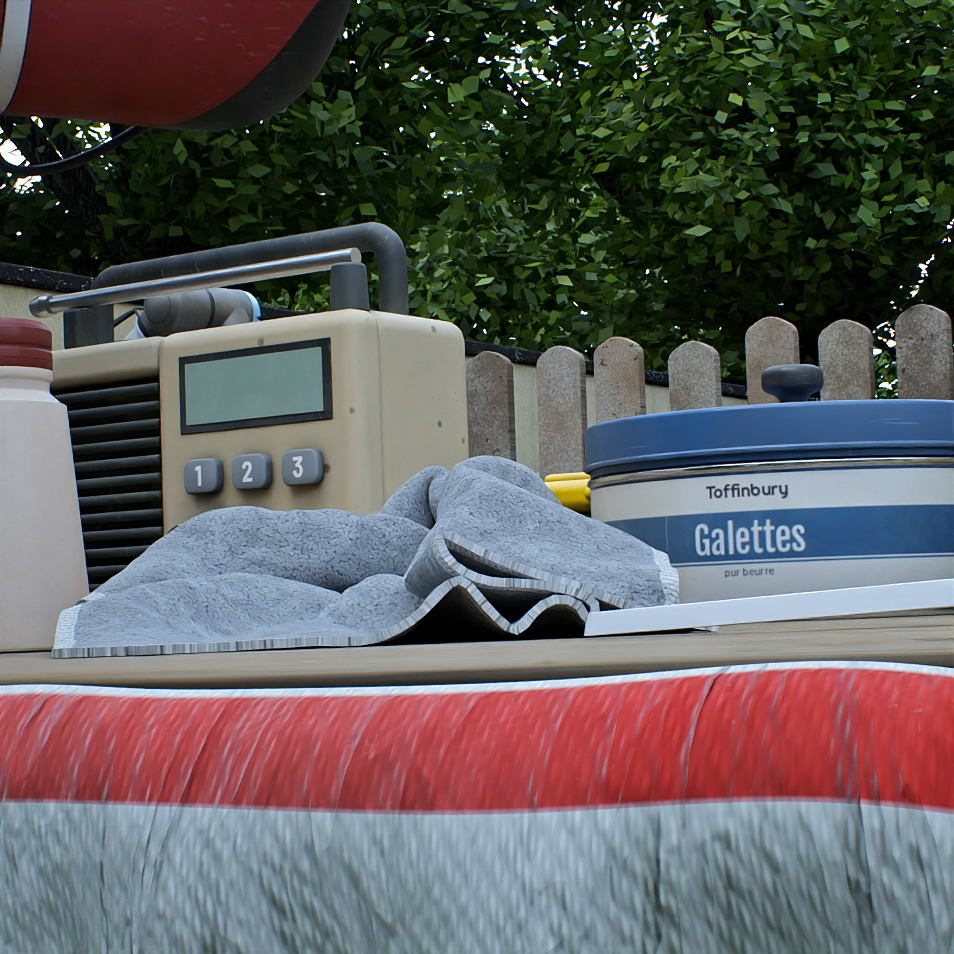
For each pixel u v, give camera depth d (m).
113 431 0.920
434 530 0.616
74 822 0.289
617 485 0.812
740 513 0.772
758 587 0.769
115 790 0.286
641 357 3.090
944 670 0.240
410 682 0.330
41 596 0.698
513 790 0.255
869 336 2.910
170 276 0.979
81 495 0.938
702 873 0.243
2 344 0.709
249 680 0.346
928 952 0.228
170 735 0.286
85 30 1.043
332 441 0.850
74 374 0.933
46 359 0.721
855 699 0.240
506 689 0.267
